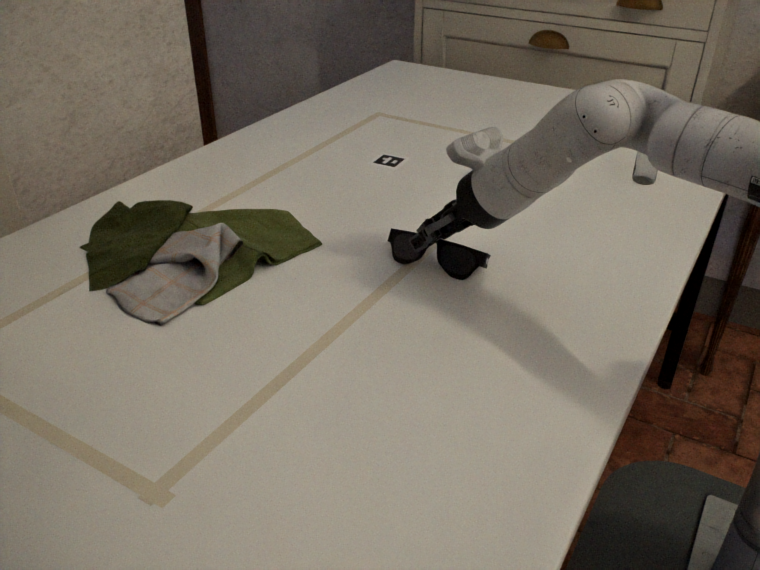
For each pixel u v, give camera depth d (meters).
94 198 1.162
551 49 1.755
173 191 1.187
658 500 1.183
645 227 1.087
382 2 2.236
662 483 1.214
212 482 0.655
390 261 0.996
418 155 1.326
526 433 0.711
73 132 1.258
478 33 1.832
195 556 0.588
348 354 0.818
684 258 1.008
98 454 0.684
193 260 0.973
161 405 0.743
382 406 0.744
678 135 0.649
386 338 0.844
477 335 0.850
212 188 1.198
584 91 0.693
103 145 1.322
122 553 0.590
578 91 0.700
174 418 0.727
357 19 2.309
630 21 1.632
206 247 0.962
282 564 0.582
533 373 0.791
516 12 1.755
